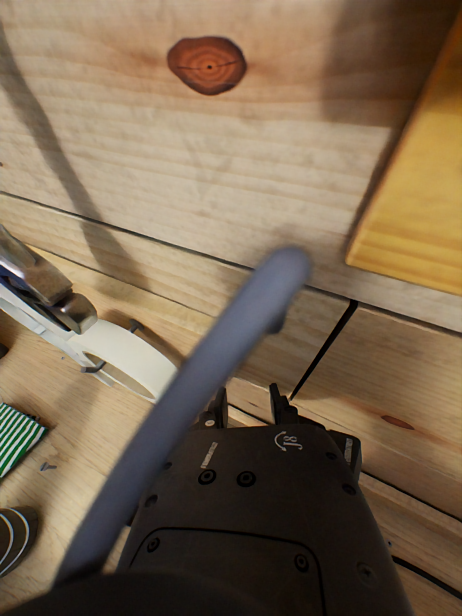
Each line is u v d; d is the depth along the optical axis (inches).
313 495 3.37
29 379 18.25
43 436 15.62
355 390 6.52
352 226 3.18
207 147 3.26
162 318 6.76
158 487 3.82
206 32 2.38
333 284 4.07
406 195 2.21
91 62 3.09
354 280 3.82
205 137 3.17
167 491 3.69
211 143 3.19
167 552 2.78
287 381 8.17
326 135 2.57
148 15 2.48
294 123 2.62
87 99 3.52
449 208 2.14
